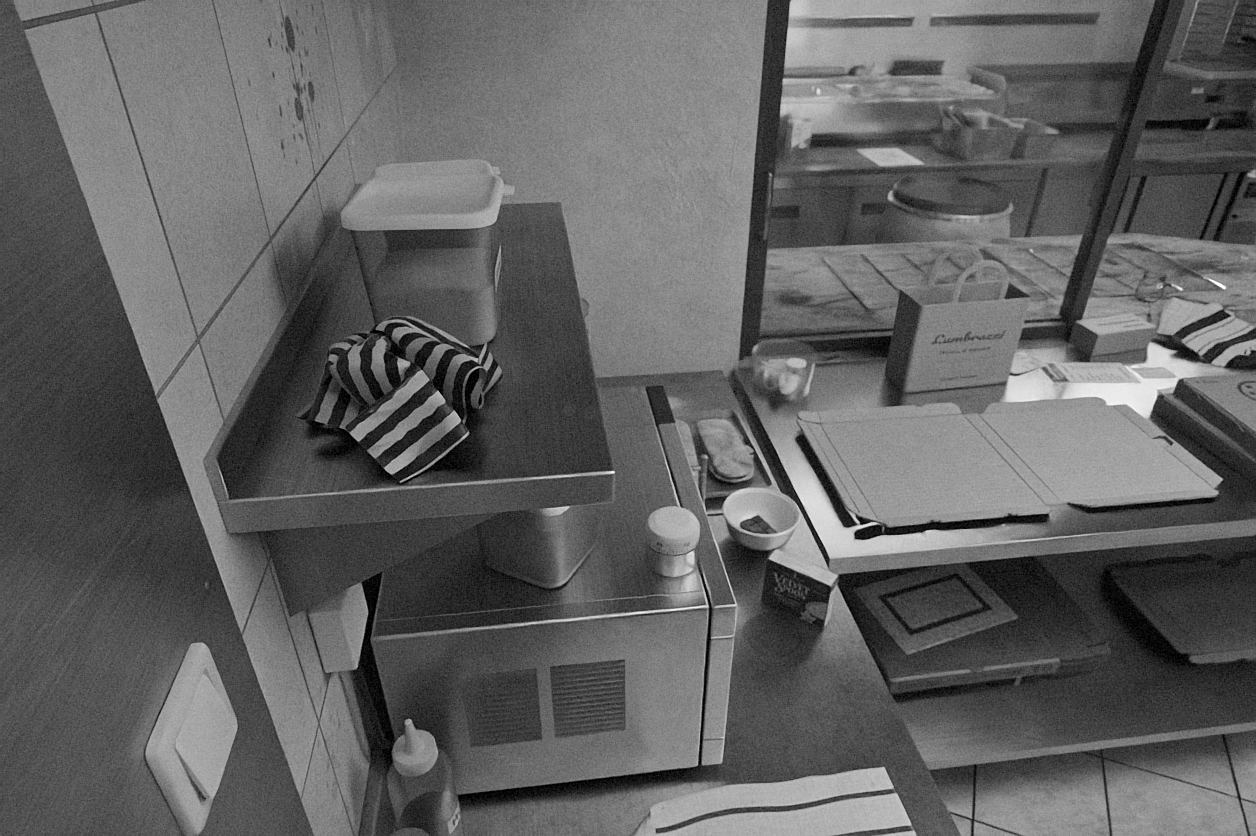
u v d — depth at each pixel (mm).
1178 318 2142
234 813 549
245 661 587
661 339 1921
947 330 1808
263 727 614
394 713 910
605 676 920
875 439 1708
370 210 697
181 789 457
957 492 1552
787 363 1849
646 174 1710
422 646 861
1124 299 2340
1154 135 4171
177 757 455
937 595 2061
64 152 400
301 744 703
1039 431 1735
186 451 516
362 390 597
